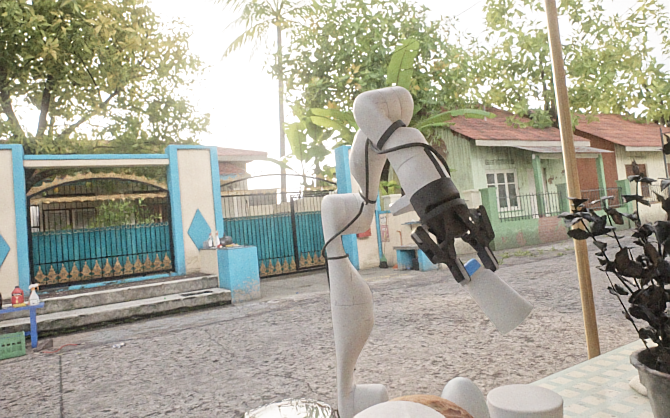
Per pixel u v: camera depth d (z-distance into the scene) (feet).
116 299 21.598
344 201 3.379
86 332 18.497
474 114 38.503
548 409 1.247
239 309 20.544
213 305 21.964
